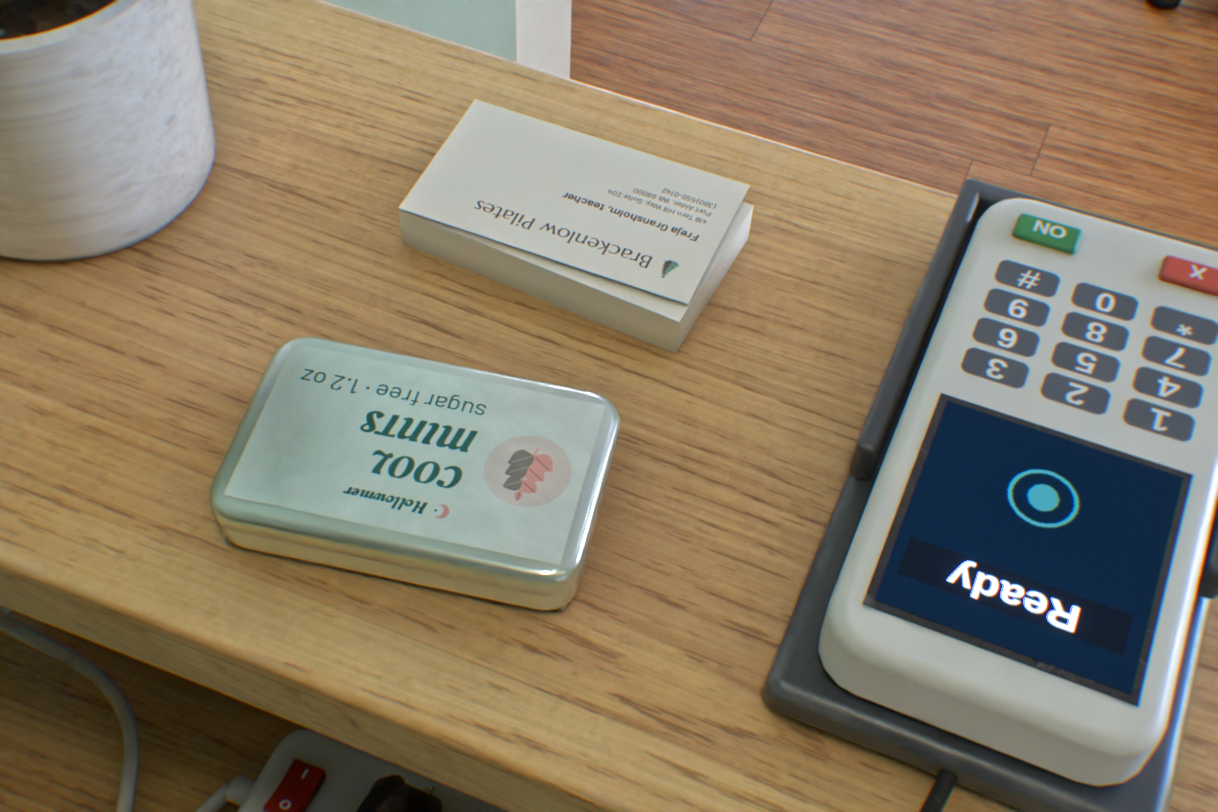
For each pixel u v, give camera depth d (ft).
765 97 6.734
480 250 1.480
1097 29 7.047
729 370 1.445
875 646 1.143
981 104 6.738
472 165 1.528
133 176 1.444
